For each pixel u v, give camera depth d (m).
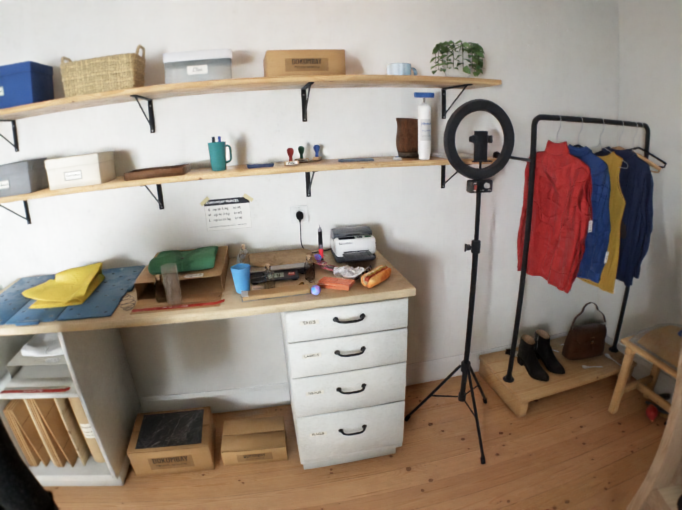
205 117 1.695
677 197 1.792
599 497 1.382
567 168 1.678
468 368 1.796
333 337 1.477
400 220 2.024
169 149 1.700
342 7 1.674
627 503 1.321
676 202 1.802
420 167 1.966
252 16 1.609
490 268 2.220
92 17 1.454
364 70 1.778
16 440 1.400
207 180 1.775
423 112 1.635
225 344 2.018
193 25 1.568
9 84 1.230
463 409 2.069
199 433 1.727
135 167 1.688
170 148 1.700
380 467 1.715
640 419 1.783
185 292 1.491
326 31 1.693
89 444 1.499
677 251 1.823
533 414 1.967
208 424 1.793
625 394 2.002
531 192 1.771
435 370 2.322
